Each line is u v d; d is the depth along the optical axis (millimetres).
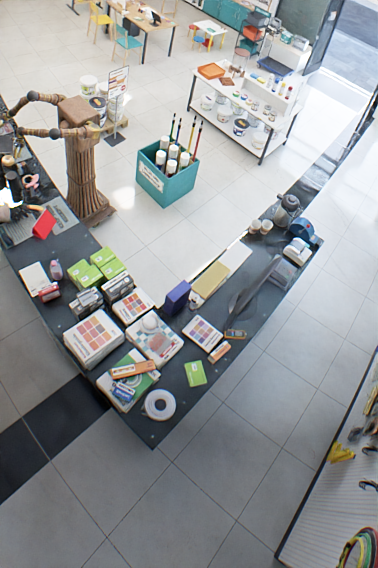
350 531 713
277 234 2510
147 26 5972
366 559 506
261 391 1904
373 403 1586
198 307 1756
